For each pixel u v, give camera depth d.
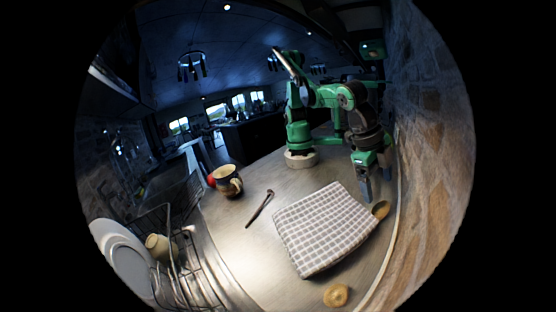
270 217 0.280
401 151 0.303
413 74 0.116
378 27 0.211
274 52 0.277
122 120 0.455
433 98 0.059
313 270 0.101
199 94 5.910
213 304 0.064
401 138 0.320
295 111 0.401
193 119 6.705
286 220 0.195
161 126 5.330
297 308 0.066
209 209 0.330
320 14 0.182
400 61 0.187
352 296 0.055
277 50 0.280
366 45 0.198
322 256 0.116
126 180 0.351
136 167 0.586
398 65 0.225
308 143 0.429
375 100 0.685
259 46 2.443
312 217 0.189
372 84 0.276
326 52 3.264
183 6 0.395
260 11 1.049
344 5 0.153
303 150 0.450
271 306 0.075
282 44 2.523
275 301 0.085
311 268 0.105
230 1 0.659
